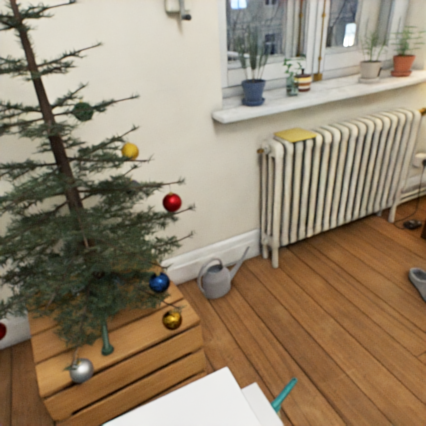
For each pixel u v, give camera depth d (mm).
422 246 2037
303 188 1781
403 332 1535
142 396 1177
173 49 1363
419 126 2054
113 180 1145
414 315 1611
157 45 1331
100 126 1373
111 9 1214
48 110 874
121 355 1053
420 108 2147
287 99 1641
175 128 1513
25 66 850
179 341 1151
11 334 1589
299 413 1266
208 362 1470
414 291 1739
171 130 1509
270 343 1532
